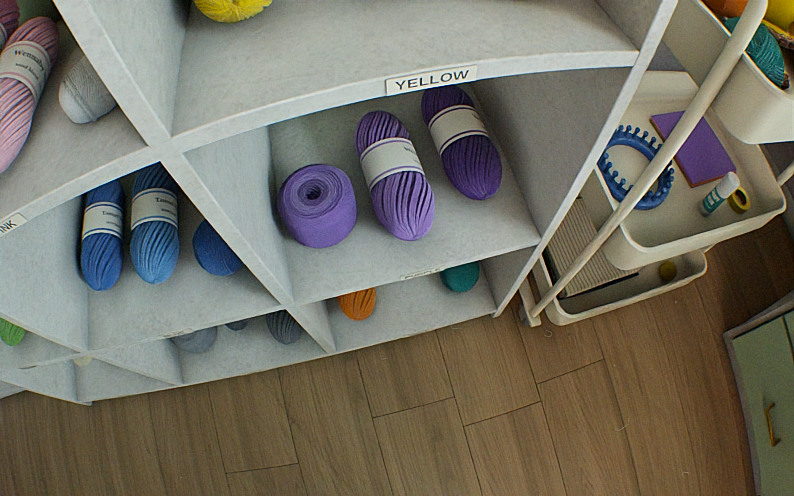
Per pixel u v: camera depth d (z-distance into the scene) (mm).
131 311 562
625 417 864
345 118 676
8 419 859
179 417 894
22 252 416
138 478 829
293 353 883
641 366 907
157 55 228
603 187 513
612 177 570
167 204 568
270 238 507
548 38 269
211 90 258
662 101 667
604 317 958
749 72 220
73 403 896
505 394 904
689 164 598
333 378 930
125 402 904
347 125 670
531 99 493
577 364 920
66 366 833
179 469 845
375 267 578
